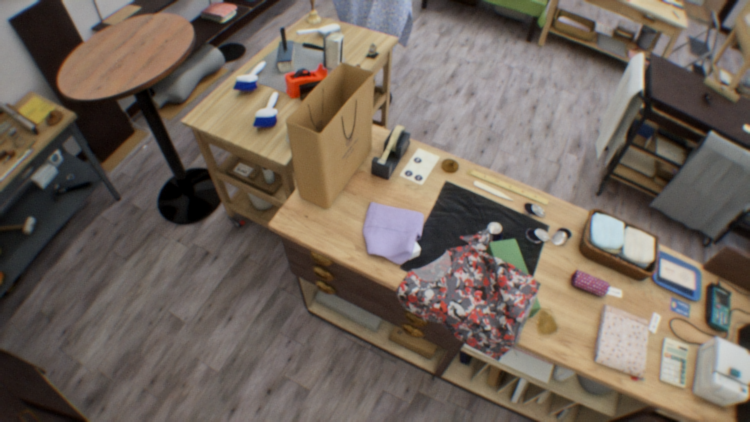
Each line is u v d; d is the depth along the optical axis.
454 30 3.745
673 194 2.231
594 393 1.434
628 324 1.167
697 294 1.246
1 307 2.093
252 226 2.471
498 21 3.889
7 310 2.086
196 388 1.923
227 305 2.183
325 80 1.295
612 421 1.412
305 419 1.862
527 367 1.518
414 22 3.808
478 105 3.121
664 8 2.910
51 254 2.323
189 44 1.693
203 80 3.272
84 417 1.701
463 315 1.224
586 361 1.139
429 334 1.523
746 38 2.721
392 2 2.327
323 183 1.323
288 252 1.582
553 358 1.149
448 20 3.852
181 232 2.439
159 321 2.114
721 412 1.016
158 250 2.364
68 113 1.976
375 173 1.518
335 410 1.890
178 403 1.874
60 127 1.914
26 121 1.866
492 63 3.452
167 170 2.718
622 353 1.112
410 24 2.588
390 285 1.292
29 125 1.853
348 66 1.340
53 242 2.374
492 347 1.253
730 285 1.265
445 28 3.760
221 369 1.985
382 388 1.954
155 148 2.837
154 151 2.821
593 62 3.566
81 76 1.594
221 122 1.760
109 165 2.743
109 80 1.564
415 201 1.466
